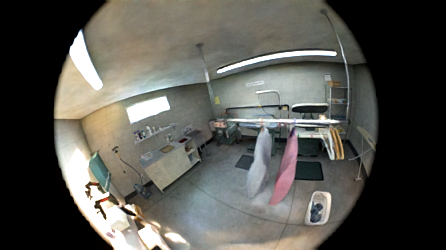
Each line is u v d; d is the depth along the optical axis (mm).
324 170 1014
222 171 2246
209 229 880
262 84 2483
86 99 427
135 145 1789
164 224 907
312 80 1508
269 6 234
